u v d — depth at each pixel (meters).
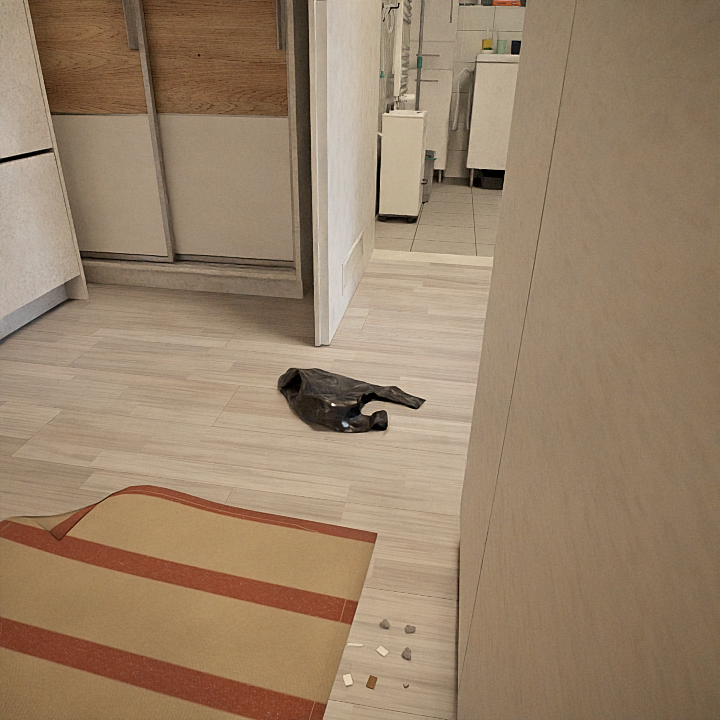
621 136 0.222
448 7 3.491
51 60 1.746
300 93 1.717
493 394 0.613
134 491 1.094
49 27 1.699
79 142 1.858
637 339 0.185
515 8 3.694
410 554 0.972
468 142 3.856
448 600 0.888
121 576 0.912
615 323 0.210
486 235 2.813
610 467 0.200
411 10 3.532
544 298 0.361
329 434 1.283
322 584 0.908
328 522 1.037
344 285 1.841
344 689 0.756
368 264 2.370
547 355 0.335
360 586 0.906
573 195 0.302
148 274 2.070
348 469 1.174
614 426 0.200
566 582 0.243
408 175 2.868
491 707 0.410
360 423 1.314
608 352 0.216
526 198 0.489
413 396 1.432
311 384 1.367
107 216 1.969
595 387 0.229
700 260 0.143
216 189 1.897
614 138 0.232
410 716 0.725
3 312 1.583
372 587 0.908
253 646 0.807
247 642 0.812
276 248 1.962
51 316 1.843
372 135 2.146
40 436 1.253
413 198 2.919
